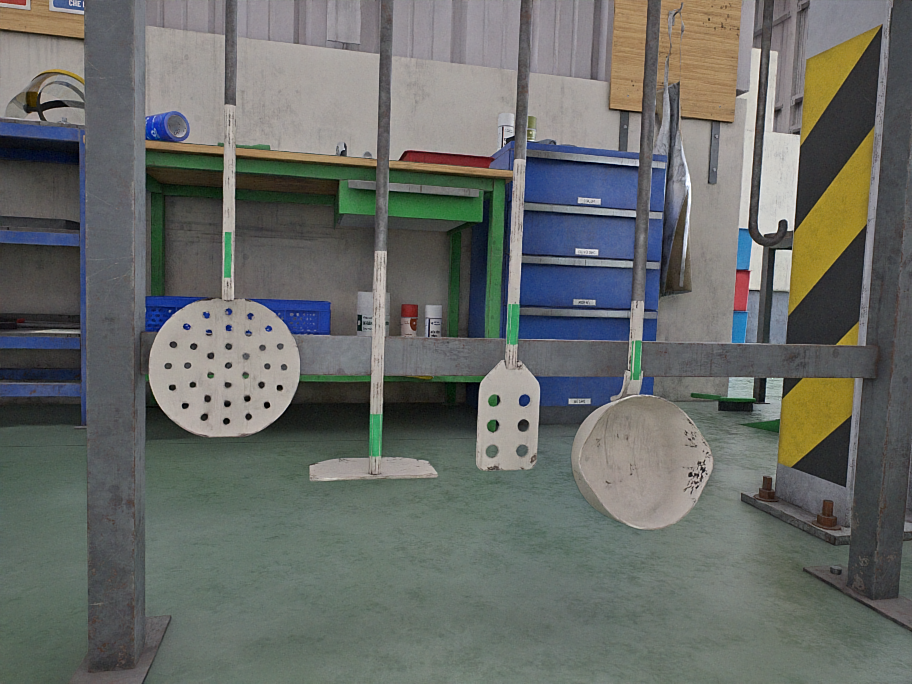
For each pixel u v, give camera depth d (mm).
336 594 939
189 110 2366
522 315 2195
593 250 2235
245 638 812
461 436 2036
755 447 2023
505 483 1534
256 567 1021
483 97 2614
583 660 789
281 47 2422
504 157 2208
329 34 2462
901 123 932
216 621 851
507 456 786
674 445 849
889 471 954
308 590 949
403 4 2673
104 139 681
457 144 2604
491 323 2015
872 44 1206
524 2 743
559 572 1042
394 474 738
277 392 716
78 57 2270
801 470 1360
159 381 683
